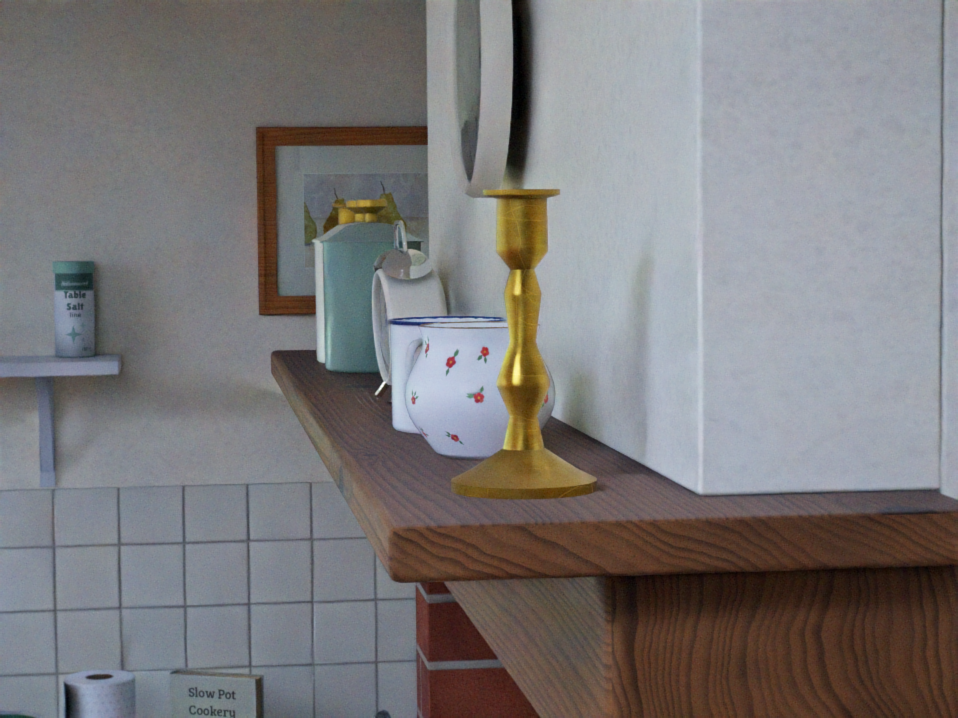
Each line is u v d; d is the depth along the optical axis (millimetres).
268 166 3432
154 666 3471
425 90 3474
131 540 3452
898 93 1189
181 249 3440
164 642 3470
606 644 1154
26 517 3428
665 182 1257
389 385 1846
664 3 1251
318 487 3487
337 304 2145
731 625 1156
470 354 1363
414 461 1374
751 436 1191
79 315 3350
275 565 3486
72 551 3441
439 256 2365
